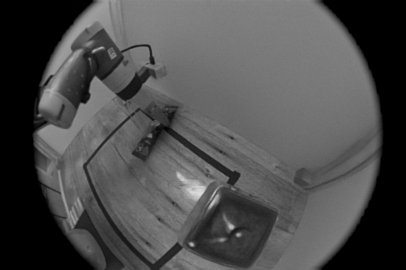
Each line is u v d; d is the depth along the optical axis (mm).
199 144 312
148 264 122
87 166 244
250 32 125
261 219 101
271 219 104
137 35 254
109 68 116
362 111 59
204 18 140
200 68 243
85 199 174
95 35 61
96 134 319
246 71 185
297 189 234
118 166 262
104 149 287
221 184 151
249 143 316
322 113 132
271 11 78
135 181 244
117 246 131
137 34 250
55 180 264
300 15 56
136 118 362
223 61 197
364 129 64
